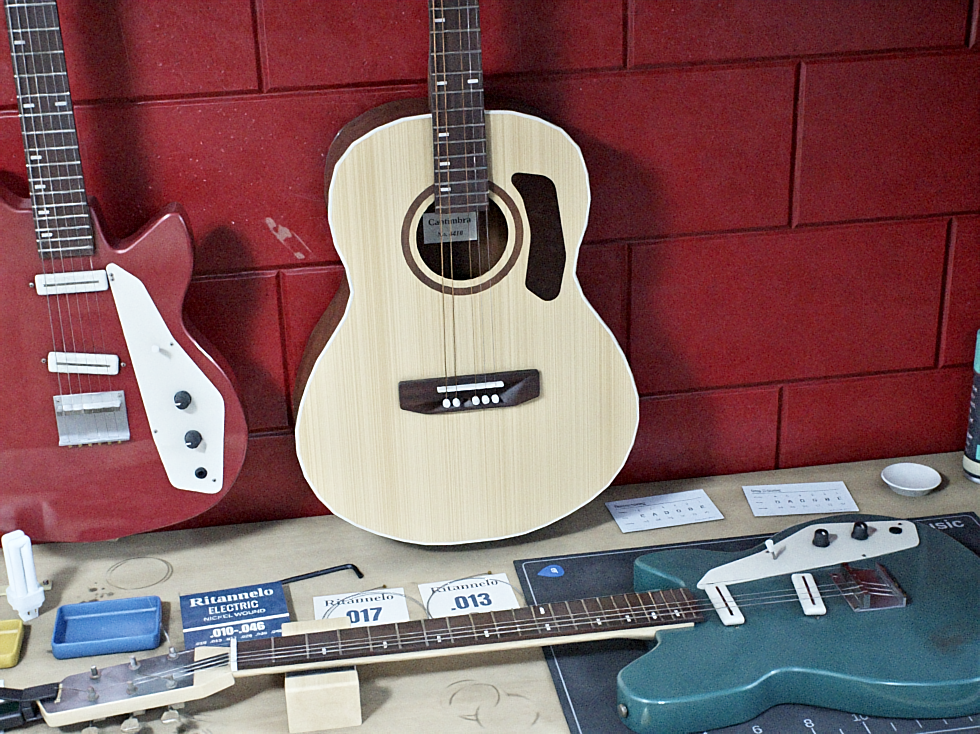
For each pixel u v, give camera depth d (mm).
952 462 1937
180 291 1591
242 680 1543
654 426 1888
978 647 1476
